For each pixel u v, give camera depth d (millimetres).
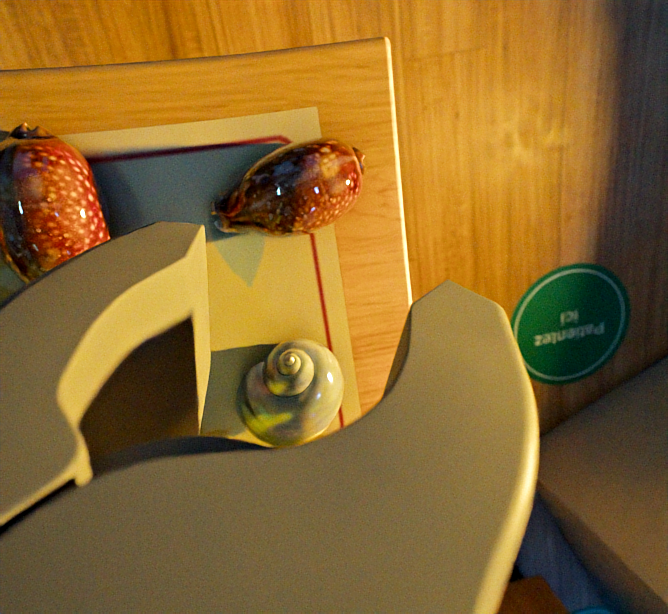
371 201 239
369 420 71
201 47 896
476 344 95
